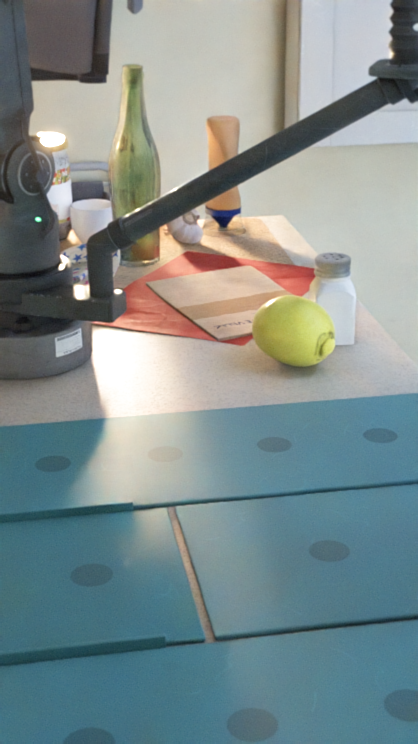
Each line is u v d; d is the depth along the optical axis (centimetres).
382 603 86.0
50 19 219.9
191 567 91.6
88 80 233.6
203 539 94.4
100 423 114.3
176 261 161.5
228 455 107.9
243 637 83.1
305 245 169.4
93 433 112.3
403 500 100.0
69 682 77.9
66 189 168.0
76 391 122.6
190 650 81.0
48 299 122.9
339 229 286.1
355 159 280.2
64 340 125.8
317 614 84.8
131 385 123.9
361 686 77.3
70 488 102.4
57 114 264.3
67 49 222.1
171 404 119.5
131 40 261.1
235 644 81.6
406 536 94.6
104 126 267.1
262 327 126.3
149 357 131.0
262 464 106.2
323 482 103.0
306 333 124.0
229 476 104.2
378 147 280.1
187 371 127.3
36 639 82.3
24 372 125.1
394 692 76.7
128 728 73.7
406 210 287.2
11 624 84.0
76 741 72.6
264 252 165.2
